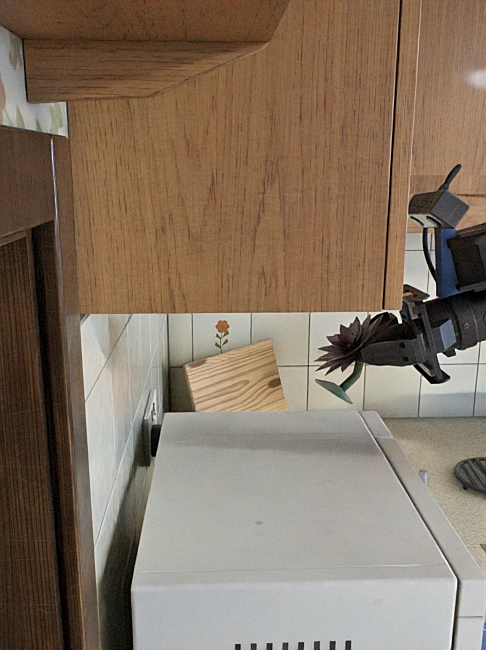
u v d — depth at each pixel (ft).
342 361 2.283
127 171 1.916
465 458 4.978
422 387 5.699
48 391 1.650
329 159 1.934
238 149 1.915
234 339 5.511
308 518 2.467
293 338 5.533
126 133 1.889
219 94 1.875
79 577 1.748
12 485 1.634
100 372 2.246
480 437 5.360
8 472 1.624
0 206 1.098
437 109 4.171
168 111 1.880
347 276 2.025
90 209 1.938
